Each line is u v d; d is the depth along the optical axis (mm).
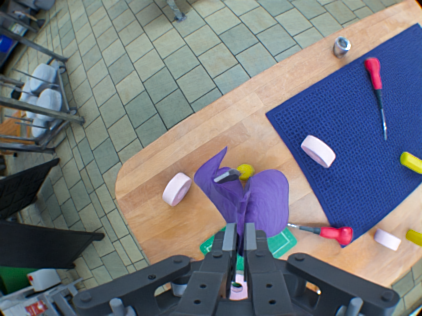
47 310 1106
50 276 1583
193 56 1434
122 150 1520
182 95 1436
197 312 59
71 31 1768
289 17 1294
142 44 1533
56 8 1920
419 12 357
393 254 381
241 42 1364
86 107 1625
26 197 1474
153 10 1537
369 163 411
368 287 59
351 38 427
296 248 443
